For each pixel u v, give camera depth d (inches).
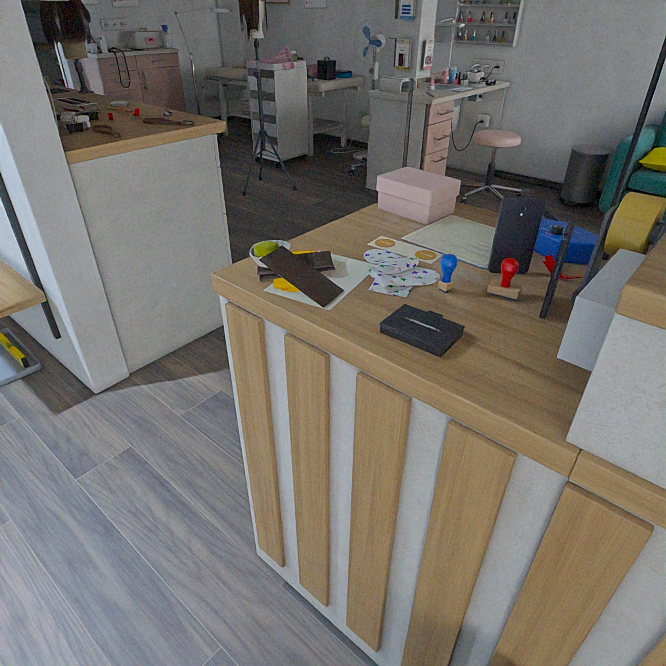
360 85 189.65
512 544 25.91
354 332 27.81
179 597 50.38
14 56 52.41
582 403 19.67
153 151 69.27
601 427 19.56
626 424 18.80
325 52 196.58
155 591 50.88
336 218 138.10
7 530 56.58
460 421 23.96
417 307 30.10
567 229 26.55
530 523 24.39
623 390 18.31
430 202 39.82
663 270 17.10
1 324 92.53
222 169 177.51
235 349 35.93
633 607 22.33
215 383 78.62
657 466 18.68
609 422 19.24
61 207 61.97
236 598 50.35
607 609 23.43
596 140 146.93
